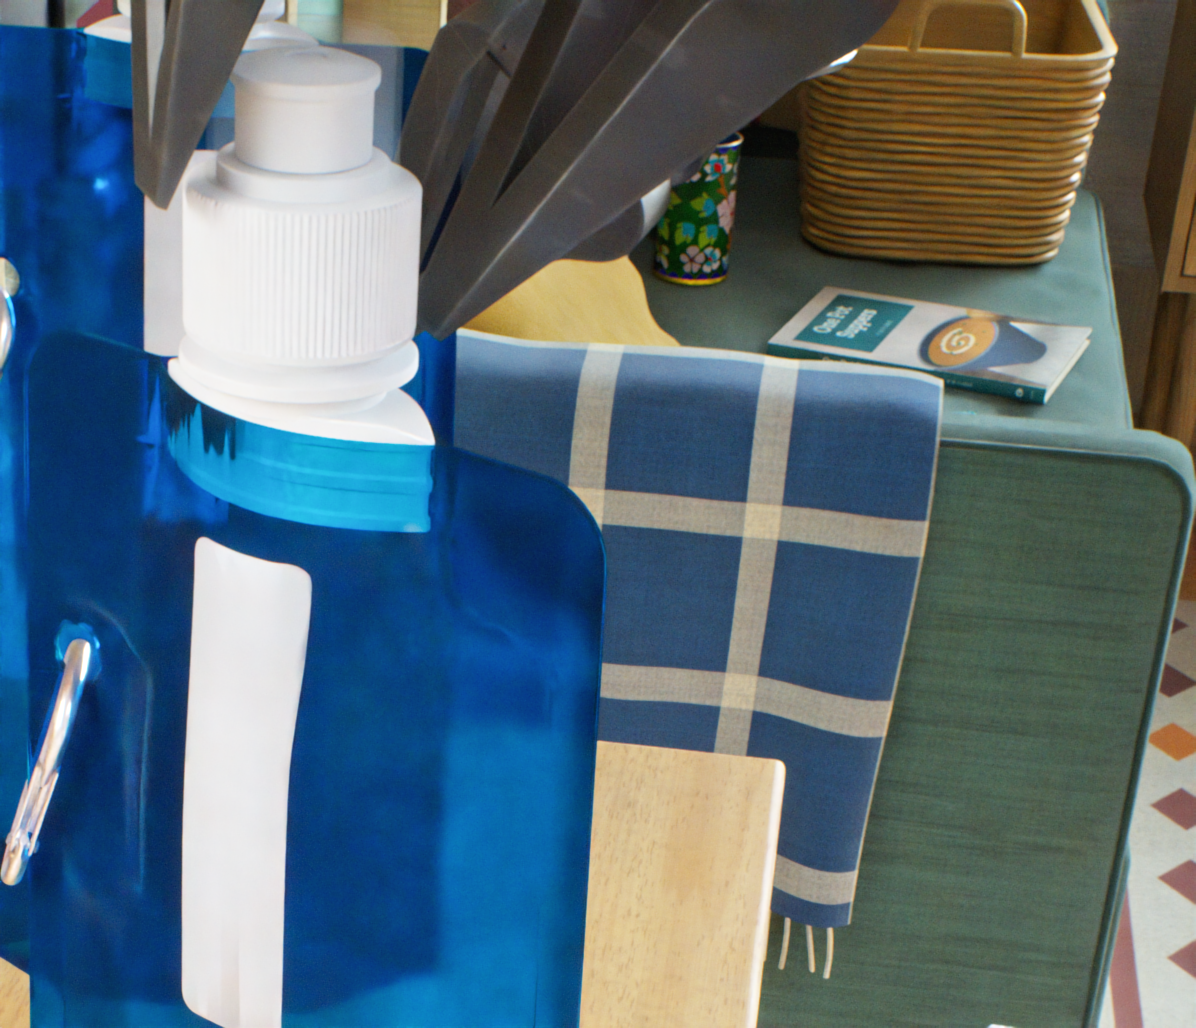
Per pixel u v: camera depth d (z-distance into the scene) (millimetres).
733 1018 690
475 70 544
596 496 1800
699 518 1798
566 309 2033
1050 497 1778
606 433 1786
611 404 1788
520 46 494
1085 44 2613
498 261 394
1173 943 2452
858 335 2396
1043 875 1910
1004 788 1882
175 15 360
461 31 539
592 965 709
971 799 1890
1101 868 1903
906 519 1771
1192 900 2517
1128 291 3508
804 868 1882
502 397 1796
